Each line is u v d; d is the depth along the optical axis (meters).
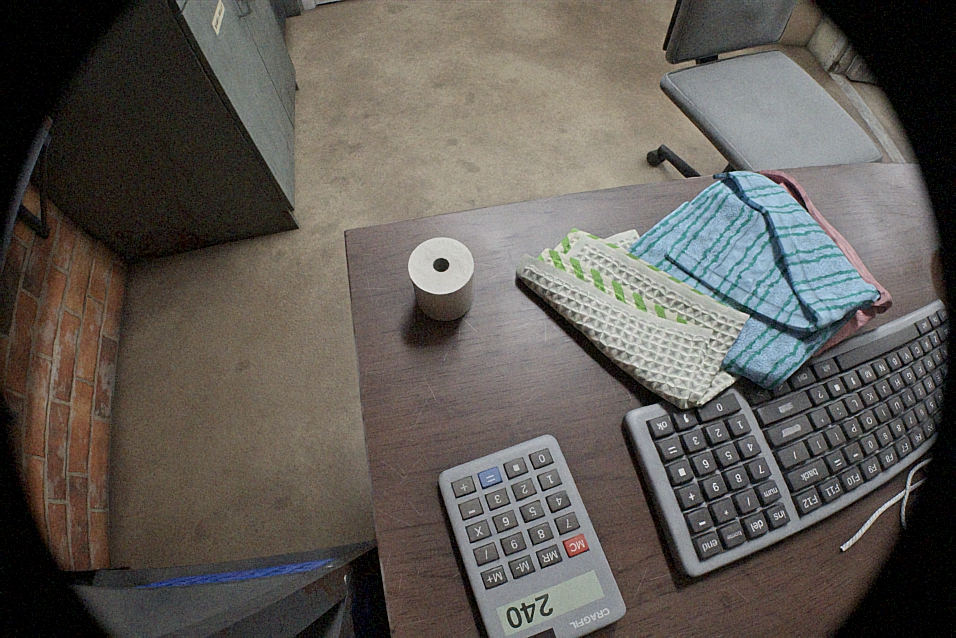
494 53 1.626
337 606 0.480
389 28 1.702
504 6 1.763
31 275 0.853
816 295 0.308
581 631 0.272
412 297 0.391
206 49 0.747
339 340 1.163
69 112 0.732
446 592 0.300
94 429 1.001
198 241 1.249
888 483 0.320
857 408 0.325
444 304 0.348
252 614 0.283
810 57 1.698
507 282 0.396
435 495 0.326
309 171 1.393
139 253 1.228
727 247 0.358
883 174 0.458
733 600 0.292
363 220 1.314
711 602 0.293
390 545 0.312
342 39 1.678
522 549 0.295
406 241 0.414
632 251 0.384
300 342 1.161
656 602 0.294
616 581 0.301
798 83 0.915
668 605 0.293
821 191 0.442
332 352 1.150
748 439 0.319
